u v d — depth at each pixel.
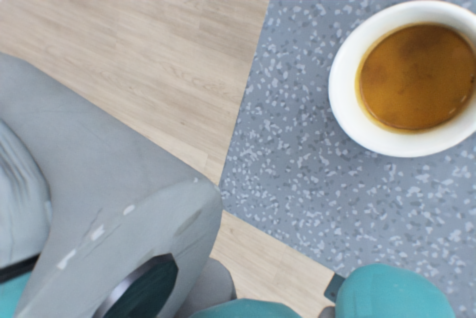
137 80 1.524
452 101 0.190
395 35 0.195
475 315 0.242
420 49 0.191
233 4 1.257
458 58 0.185
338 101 0.189
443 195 0.233
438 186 0.233
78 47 1.628
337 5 0.236
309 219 0.278
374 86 0.205
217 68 1.340
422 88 0.195
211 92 1.375
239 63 1.296
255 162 0.288
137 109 1.561
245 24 1.253
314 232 0.279
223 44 1.308
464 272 0.239
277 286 1.441
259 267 1.460
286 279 1.415
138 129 1.584
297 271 1.384
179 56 1.403
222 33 1.300
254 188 0.294
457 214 0.233
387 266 0.096
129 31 1.483
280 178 0.281
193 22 1.343
